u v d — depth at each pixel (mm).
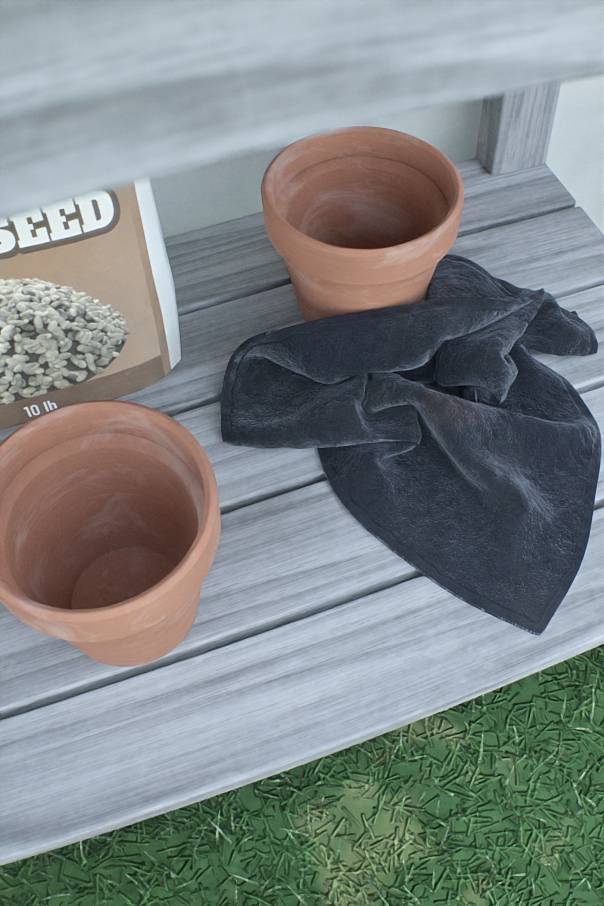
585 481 732
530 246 883
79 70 179
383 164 782
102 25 173
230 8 180
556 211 922
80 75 180
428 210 772
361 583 690
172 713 636
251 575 694
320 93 206
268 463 749
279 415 760
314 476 745
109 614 524
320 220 808
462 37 206
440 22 201
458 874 831
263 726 631
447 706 647
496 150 914
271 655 660
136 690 645
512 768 857
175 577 537
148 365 761
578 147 1066
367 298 734
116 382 759
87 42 174
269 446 747
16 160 190
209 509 561
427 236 688
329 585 690
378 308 749
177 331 765
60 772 611
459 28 204
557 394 777
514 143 914
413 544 703
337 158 783
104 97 186
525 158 936
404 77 210
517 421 737
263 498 742
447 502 723
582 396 784
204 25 181
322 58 198
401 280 709
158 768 614
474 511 718
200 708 638
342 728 630
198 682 648
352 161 784
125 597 676
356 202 808
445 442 719
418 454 747
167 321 743
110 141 195
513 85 223
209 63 189
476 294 789
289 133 212
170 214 933
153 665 664
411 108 218
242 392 774
